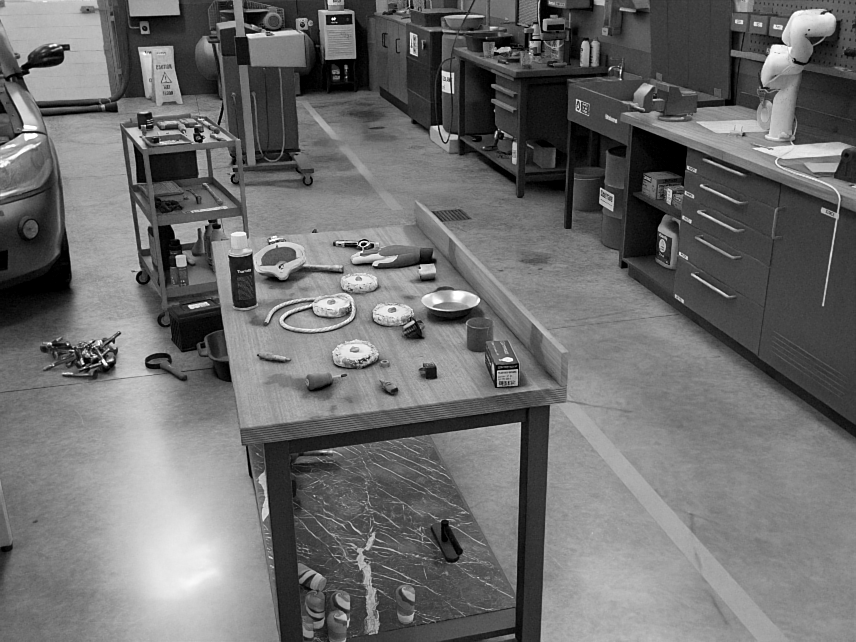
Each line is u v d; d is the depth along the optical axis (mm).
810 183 3470
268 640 2553
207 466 3401
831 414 3652
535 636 2297
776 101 4144
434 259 2840
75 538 3003
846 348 3434
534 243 5816
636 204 5095
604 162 6821
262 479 2987
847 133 4252
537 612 2271
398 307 2415
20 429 3681
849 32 4167
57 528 3056
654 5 5683
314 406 1956
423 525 2741
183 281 4633
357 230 3133
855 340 3382
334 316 2410
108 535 3016
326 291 2594
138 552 2929
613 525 3027
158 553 2923
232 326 2368
